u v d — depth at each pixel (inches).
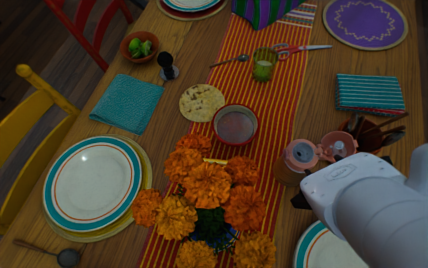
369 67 30.53
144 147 26.90
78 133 27.99
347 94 27.51
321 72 30.47
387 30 32.81
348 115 27.68
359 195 8.21
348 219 8.10
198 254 11.78
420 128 26.64
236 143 23.93
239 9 34.53
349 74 28.70
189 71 31.34
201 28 34.67
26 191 28.06
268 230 22.63
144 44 30.77
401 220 6.22
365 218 7.35
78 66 71.54
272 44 32.73
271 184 24.49
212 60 32.00
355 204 8.06
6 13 83.22
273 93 29.26
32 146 60.62
